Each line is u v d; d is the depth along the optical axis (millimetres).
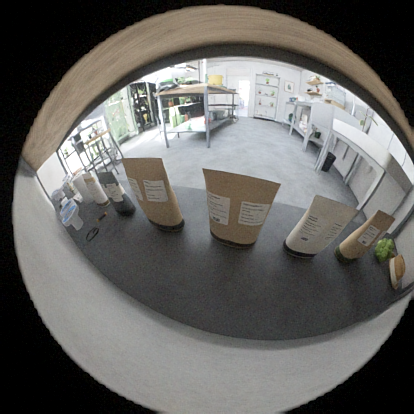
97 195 499
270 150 1603
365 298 210
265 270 377
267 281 353
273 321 266
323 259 378
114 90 243
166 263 392
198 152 1513
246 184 269
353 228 457
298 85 2356
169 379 51
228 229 366
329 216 251
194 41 104
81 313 75
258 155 1462
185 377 68
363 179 858
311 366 71
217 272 378
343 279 307
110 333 92
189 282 355
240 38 93
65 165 1118
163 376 54
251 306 305
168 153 1555
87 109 281
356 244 277
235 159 1368
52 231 243
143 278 349
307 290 314
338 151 1359
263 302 310
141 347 109
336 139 1093
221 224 361
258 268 383
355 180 1020
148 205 378
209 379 74
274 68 2135
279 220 507
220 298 324
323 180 1179
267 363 137
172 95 1301
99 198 515
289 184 1083
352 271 316
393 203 382
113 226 483
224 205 312
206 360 143
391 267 210
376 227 199
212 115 1878
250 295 327
